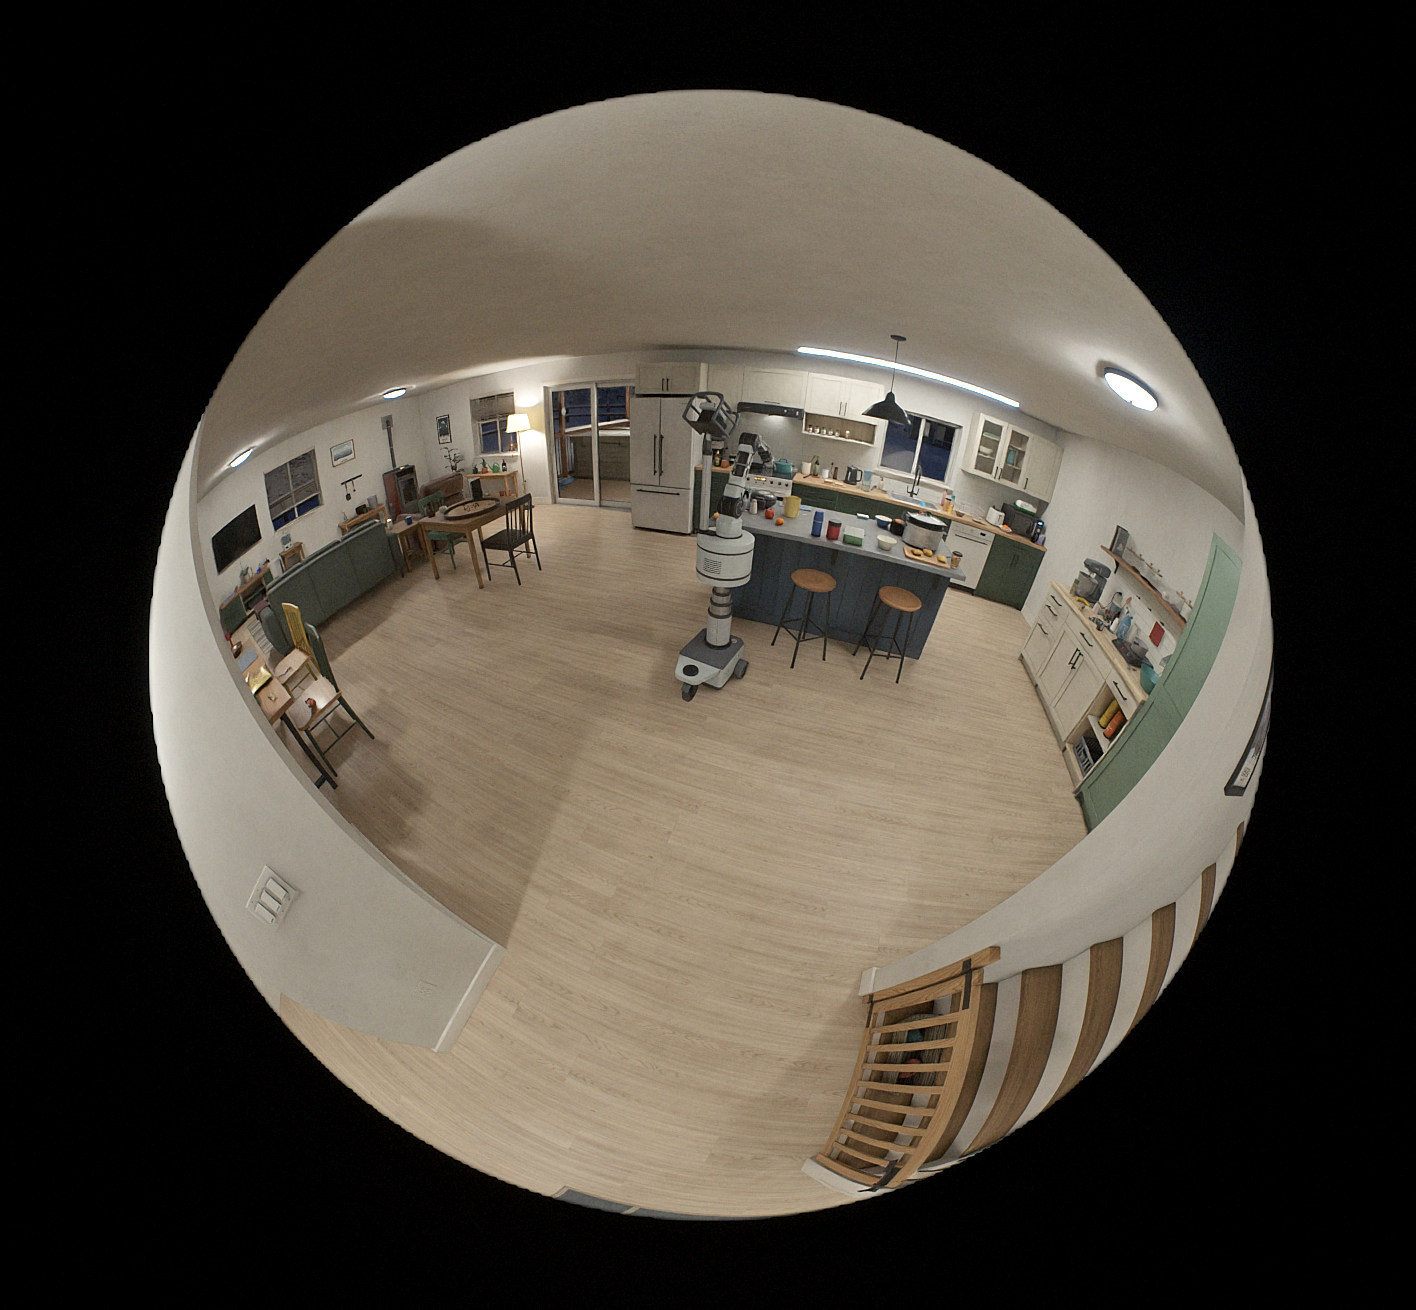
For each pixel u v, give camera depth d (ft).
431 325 4.436
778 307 5.858
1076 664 7.201
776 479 14.023
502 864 5.114
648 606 11.497
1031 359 4.029
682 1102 2.596
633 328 8.743
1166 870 1.044
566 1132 1.871
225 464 3.950
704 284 4.696
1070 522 9.893
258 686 3.937
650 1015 3.629
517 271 3.155
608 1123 2.166
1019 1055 1.429
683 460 14.359
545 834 5.664
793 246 2.809
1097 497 8.049
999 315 2.903
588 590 12.137
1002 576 13.073
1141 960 1.035
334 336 2.410
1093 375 2.889
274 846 1.169
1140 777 4.092
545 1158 1.242
